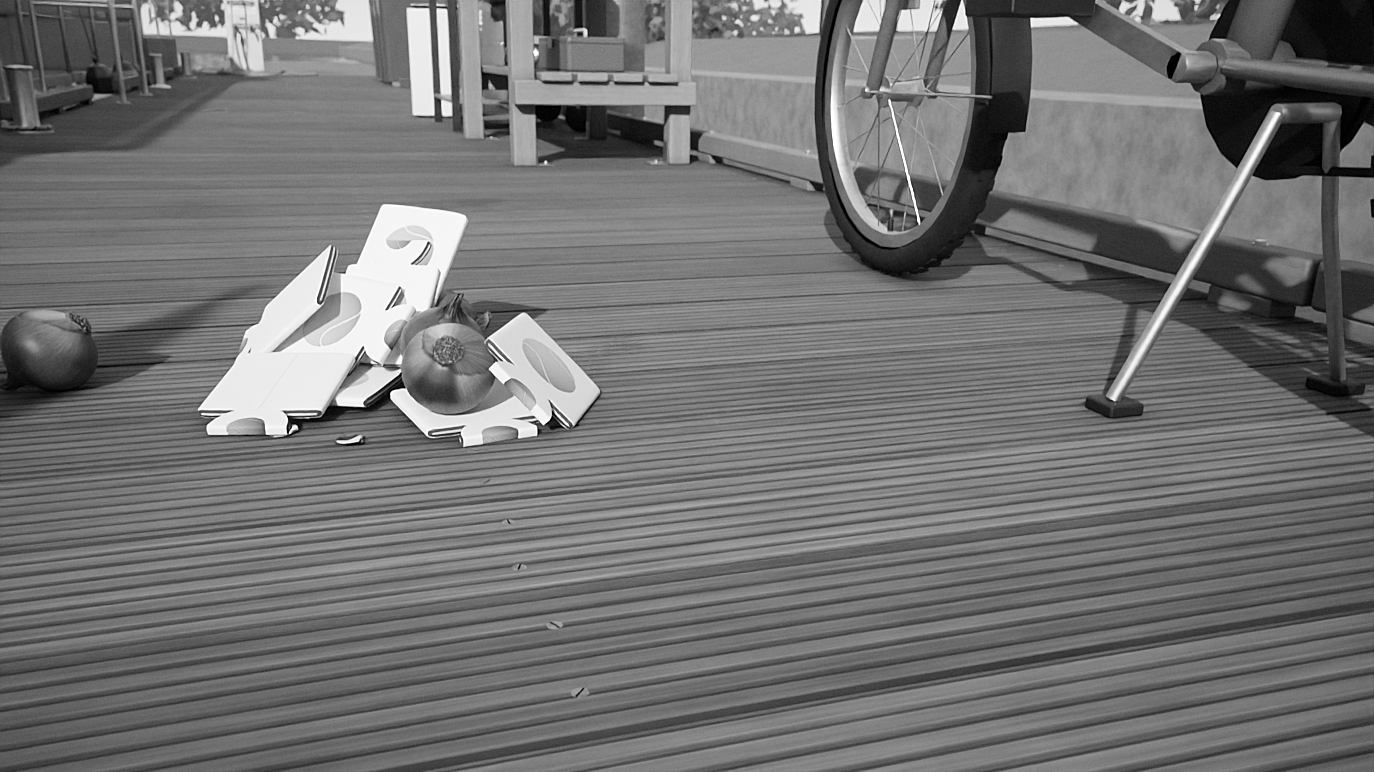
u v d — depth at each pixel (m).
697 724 0.521
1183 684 0.564
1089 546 0.720
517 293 1.434
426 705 0.532
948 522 0.752
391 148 3.432
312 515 0.744
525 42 2.915
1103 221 1.633
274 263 1.596
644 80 3.019
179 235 1.806
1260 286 1.376
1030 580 0.671
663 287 1.489
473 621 0.610
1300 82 0.887
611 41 3.123
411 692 0.543
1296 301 1.329
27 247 1.675
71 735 0.507
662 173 2.895
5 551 0.687
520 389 0.890
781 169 2.710
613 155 3.369
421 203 2.242
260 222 1.957
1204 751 0.510
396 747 0.500
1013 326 1.307
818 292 1.476
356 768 0.486
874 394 1.034
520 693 0.543
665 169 2.999
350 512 0.750
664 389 1.037
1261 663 0.586
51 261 1.572
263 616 0.612
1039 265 1.697
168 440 0.880
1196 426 0.964
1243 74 0.942
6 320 1.241
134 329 1.215
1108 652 0.592
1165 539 0.733
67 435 0.887
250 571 0.664
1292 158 0.998
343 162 2.989
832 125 1.727
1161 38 0.994
